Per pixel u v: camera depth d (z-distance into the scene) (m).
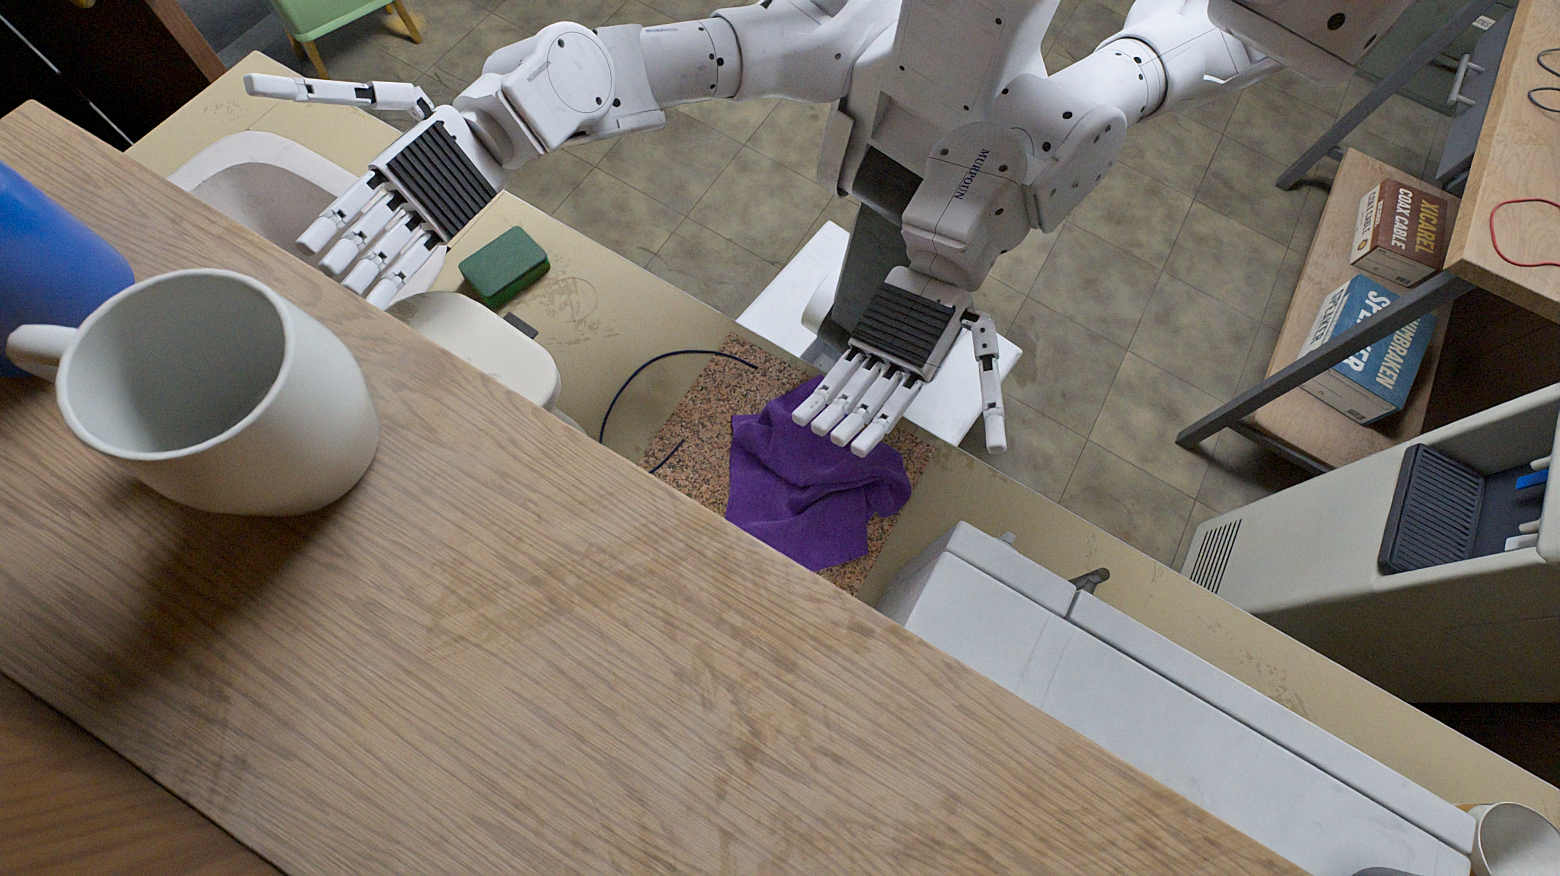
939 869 0.315
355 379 0.320
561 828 0.309
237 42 2.214
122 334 0.291
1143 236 2.235
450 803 0.309
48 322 0.338
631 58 0.704
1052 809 0.328
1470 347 1.883
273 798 0.304
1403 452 1.310
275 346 0.346
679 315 0.988
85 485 0.344
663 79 0.728
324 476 0.313
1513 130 1.311
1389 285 1.985
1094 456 1.952
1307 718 0.863
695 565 0.354
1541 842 0.749
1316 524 1.426
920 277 0.660
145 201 0.401
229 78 1.070
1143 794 0.333
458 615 0.337
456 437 0.367
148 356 0.308
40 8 1.407
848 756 0.329
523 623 0.338
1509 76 1.369
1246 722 0.605
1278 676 0.878
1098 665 0.609
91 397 0.281
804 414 0.637
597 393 0.938
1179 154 2.371
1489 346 1.824
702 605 0.348
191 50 1.147
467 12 2.338
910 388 0.638
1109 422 1.992
